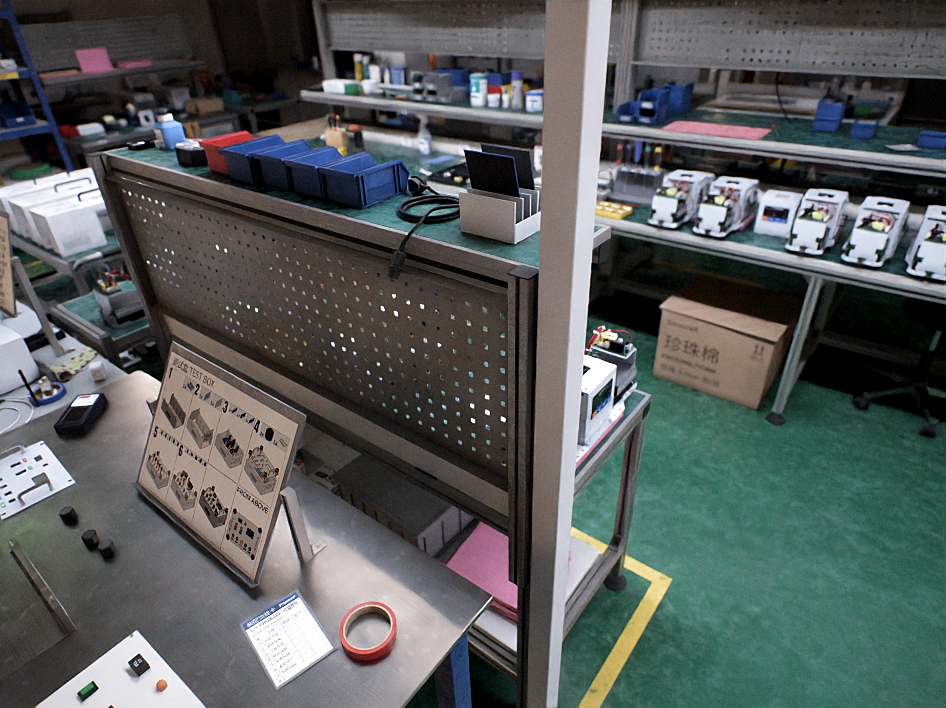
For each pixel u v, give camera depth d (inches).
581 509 93.10
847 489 94.68
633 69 122.06
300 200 51.14
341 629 38.67
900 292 87.80
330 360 57.54
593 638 75.01
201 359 47.44
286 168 52.52
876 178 124.85
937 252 83.31
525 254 39.55
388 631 39.21
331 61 174.63
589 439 57.41
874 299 147.42
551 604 50.76
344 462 90.18
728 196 97.52
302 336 58.83
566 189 32.22
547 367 38.88
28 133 184.74
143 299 76.95
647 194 120.41
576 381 39.76
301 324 57.92
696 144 110.61
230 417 44.88
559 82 29.79
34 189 109.00
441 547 75.10
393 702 35.34
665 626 76.04
